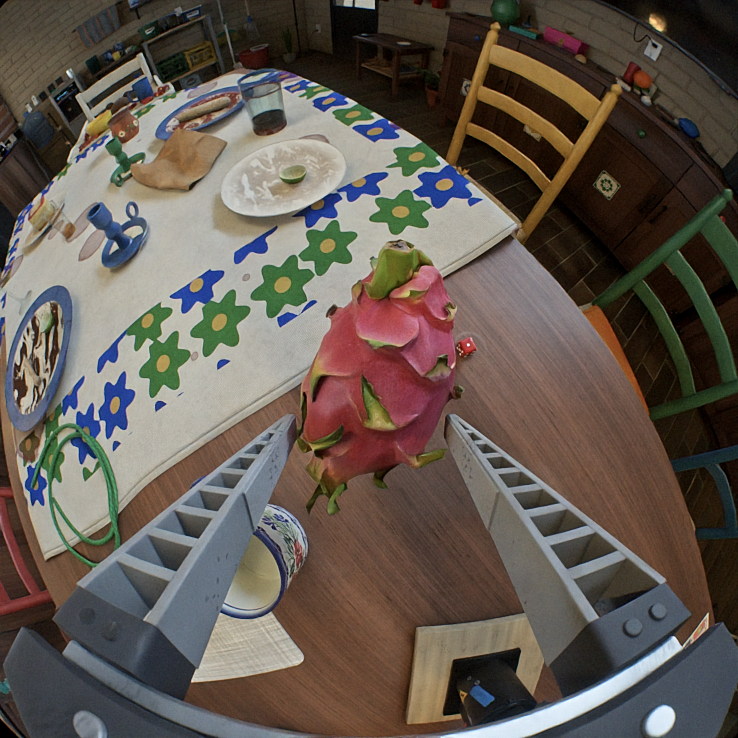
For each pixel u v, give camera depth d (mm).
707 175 487
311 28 2007
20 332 297
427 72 1509
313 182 387
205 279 344
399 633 228
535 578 53
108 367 305
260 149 403
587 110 401
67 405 286
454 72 1169
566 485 276
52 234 399
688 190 617
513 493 79
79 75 853
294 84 508
